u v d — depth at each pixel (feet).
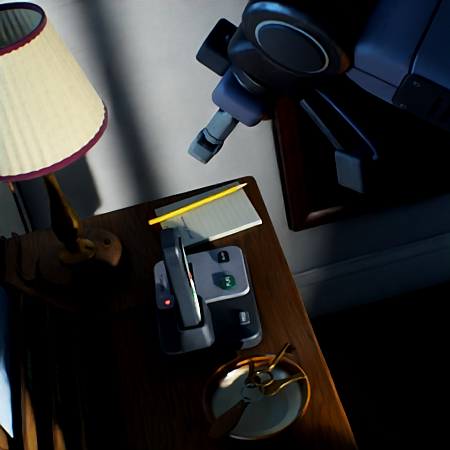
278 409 3.394
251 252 4.116
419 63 1.313
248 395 3.470
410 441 6.227
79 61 5.501
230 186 4.478
